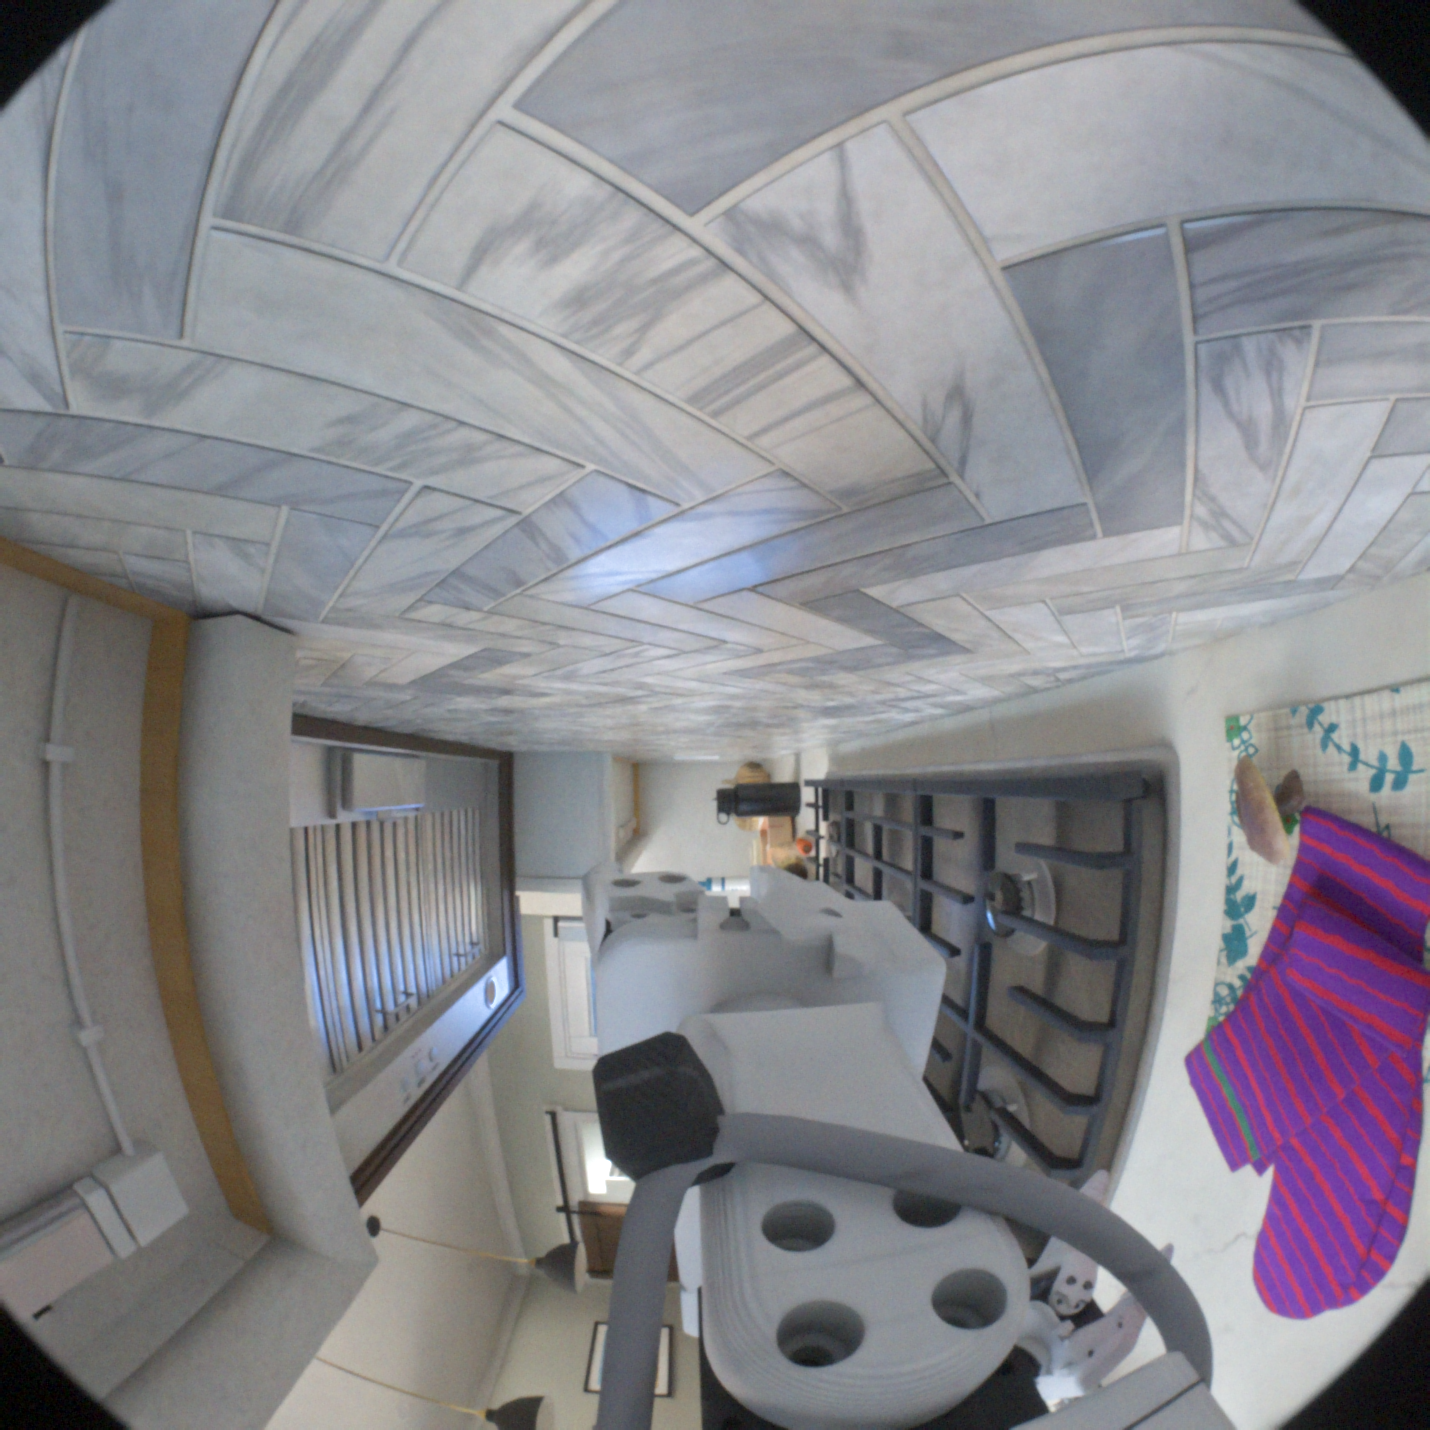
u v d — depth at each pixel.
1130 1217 0.193
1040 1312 0.102
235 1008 0.143
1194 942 0.224
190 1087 0.133
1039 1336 0.095
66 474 0.058
